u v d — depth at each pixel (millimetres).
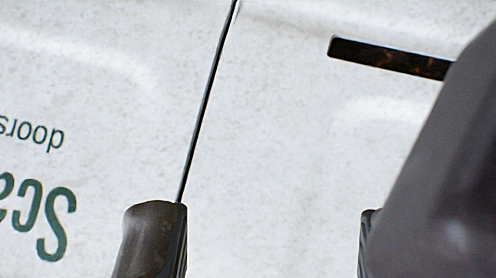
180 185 1494
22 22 1595
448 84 98
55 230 1529
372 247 94
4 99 1584
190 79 1515
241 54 1510
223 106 1498
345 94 1463
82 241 1518
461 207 77
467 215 77
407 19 1471
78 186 1532
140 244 224
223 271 1457
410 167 94
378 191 1435
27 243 1538
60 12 1584
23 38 1593
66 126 1553
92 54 1562
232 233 1462
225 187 1476
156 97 1523
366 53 1480
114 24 1560
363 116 1460
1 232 1551
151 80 1530
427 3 1469
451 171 79
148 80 1532
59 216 1532
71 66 1569
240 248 1456
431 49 1459
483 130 79
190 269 1469
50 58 1580
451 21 1455
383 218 94
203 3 1544
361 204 1437
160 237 226
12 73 1589
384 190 1434
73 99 1558
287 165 1461
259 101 1488
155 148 1506
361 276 237
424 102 1437
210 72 1514
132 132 1527
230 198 1471
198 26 1530
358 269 242
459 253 78
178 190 1490
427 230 80
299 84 1481
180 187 1495
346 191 1445
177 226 231
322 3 1505
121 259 220
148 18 1550
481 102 82
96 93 1552
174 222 232
